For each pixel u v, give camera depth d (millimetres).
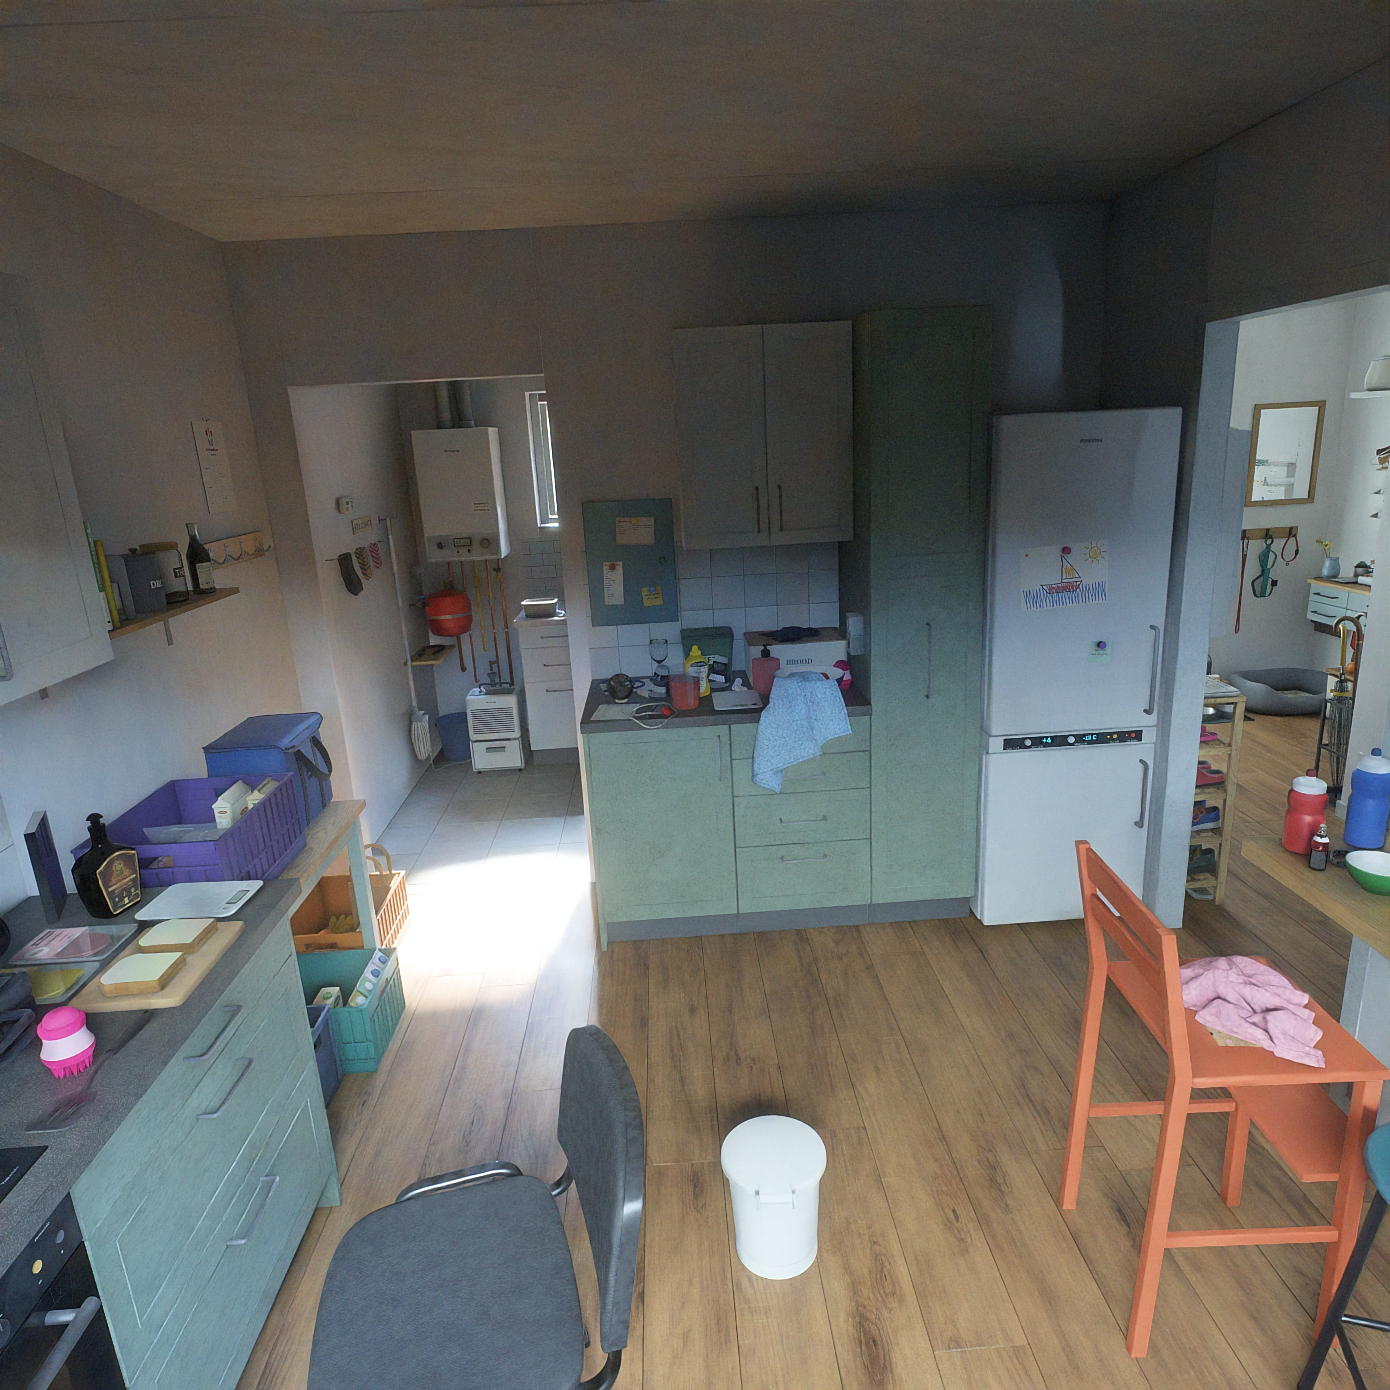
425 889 4055
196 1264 1682
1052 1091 2635
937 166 2835
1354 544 5705
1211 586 3094
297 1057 2159
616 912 3441
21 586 1697
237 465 3327
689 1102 2669
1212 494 3012
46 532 1775
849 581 3514
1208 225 2834
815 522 3338
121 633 2234
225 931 1877
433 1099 2738
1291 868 1916
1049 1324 1958
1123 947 1866
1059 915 3448
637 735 3263
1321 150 2346
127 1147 1501
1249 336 5585
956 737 3321
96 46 1728
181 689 2852
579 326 3438
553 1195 1798
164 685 2758
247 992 1940
